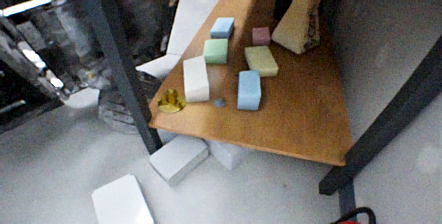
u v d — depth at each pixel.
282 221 0.709
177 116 0.714
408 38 0.524
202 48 0.982
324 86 0.833
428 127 0.414
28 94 0.894
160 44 1.024
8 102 0.856
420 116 0.444
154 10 0.804
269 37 0.989
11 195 0.720
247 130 0.683
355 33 0.896
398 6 0.584
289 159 0.866
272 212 0.729
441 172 0.358
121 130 0.884
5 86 0.872
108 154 0.858
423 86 0.356
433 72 0.331
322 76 0.874
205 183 0.793
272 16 1.231
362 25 0.833
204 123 0.697
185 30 1.530
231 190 0.778
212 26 1.126
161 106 0.735
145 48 1.047
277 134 0.676
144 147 0.886
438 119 0.389
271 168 0.839
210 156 0.868
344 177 0.650
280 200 0.757
